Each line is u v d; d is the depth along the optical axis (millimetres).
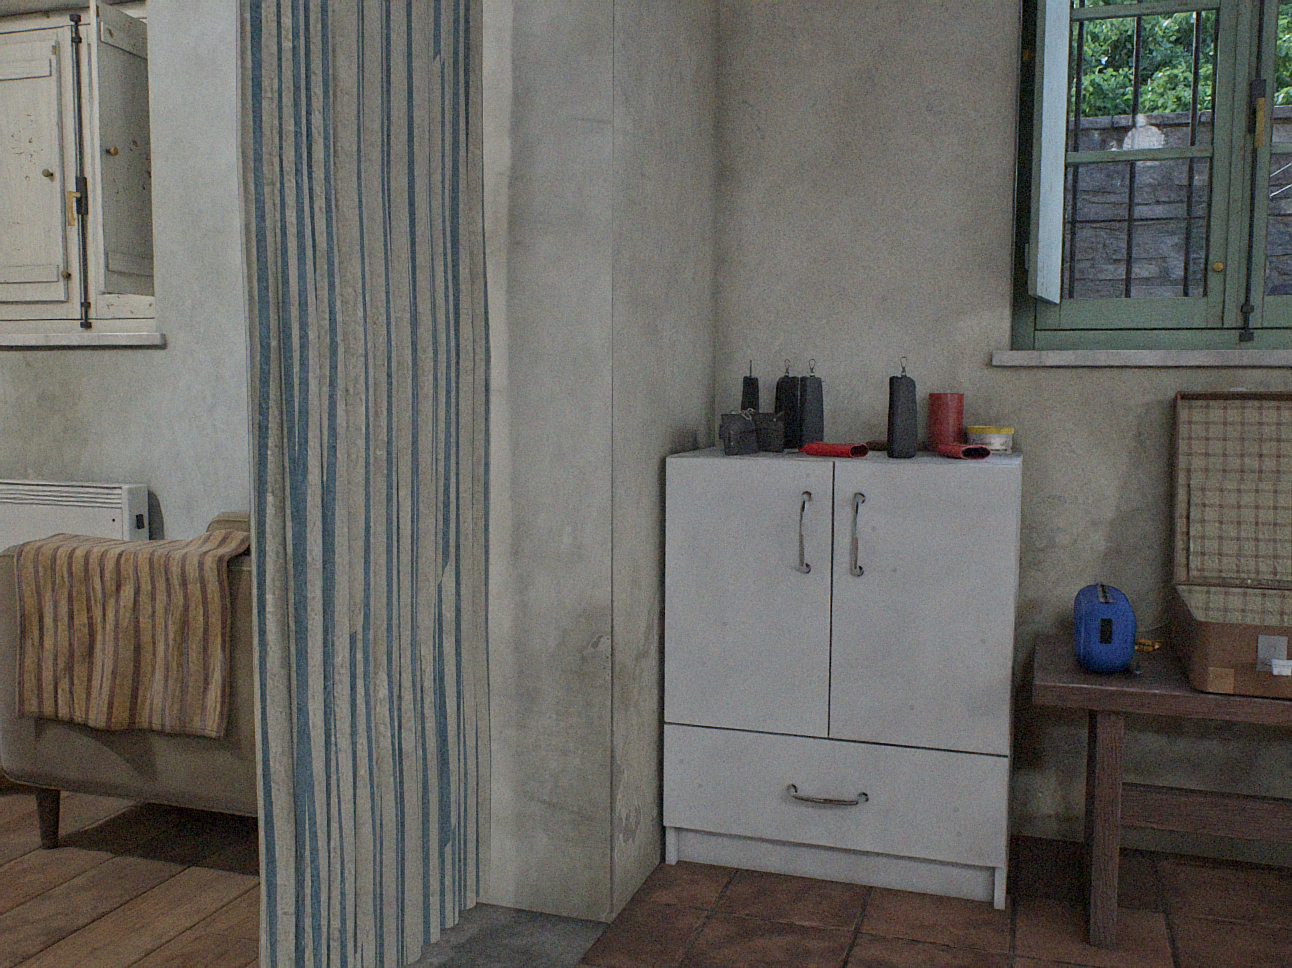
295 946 1559
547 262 1994
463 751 1968
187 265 2990
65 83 3250
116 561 2167
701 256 2452
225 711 2115
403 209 1727
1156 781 2375
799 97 2487
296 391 1505
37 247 3301
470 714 1972
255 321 1474
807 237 2503
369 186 1655
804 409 2406
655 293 2175
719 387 2588
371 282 1667
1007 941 1994
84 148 3247
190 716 2137
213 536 2194
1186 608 1987
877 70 2433
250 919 2059
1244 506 2221
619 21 1952
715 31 2497
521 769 2084
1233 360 2251
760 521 2172
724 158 2545
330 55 1540
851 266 2480
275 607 1524
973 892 2150
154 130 2989
